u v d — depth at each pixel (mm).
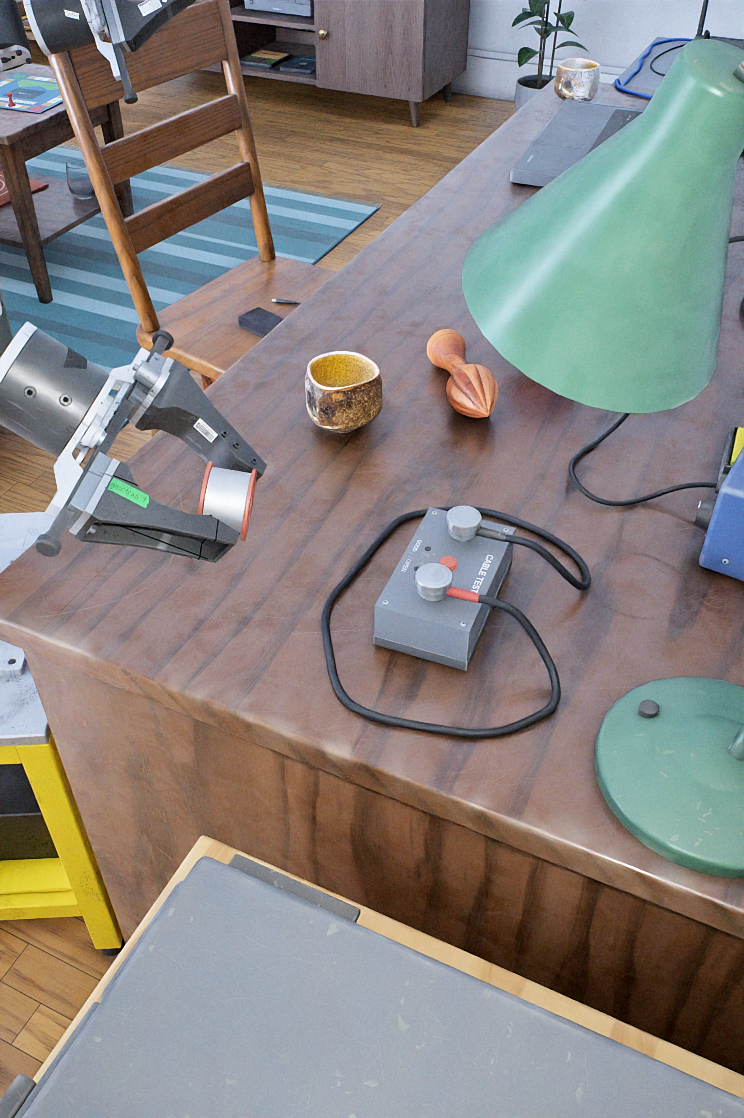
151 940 487
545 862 657
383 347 1046
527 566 787
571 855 605
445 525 760
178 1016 460
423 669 706
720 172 436
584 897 663
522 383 992
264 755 733
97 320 2601
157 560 793
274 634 732
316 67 3701
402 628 698
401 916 794
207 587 770
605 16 3649
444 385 989
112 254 2899
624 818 605
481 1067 443
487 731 657
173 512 544
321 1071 441
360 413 895
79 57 1427
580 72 1585
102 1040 452
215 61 1640
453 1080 438
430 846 709
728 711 648
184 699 695
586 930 686
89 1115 428
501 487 864
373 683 696
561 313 472
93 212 2746
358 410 892
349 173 3388
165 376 569
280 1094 434
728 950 628
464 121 3785
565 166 1382
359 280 1163
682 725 635
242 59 3907
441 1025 456
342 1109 430
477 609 692
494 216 1301
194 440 601
